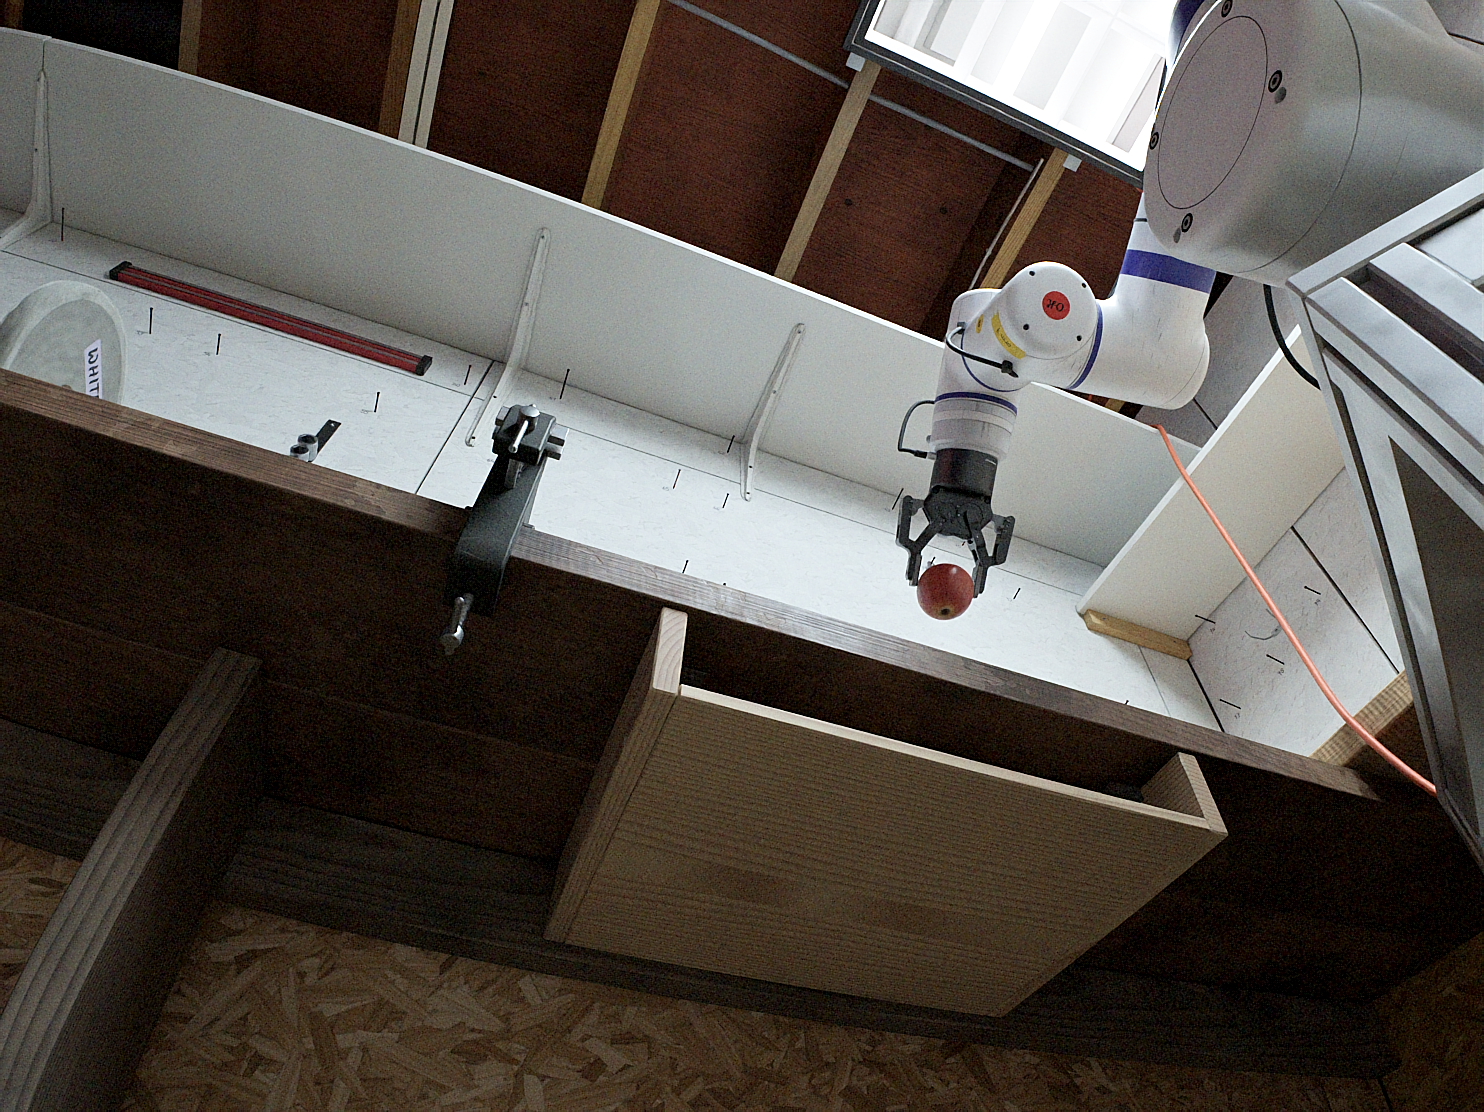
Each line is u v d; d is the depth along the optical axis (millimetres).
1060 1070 845
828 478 1565
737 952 726
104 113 1147
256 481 515
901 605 1353
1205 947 901
